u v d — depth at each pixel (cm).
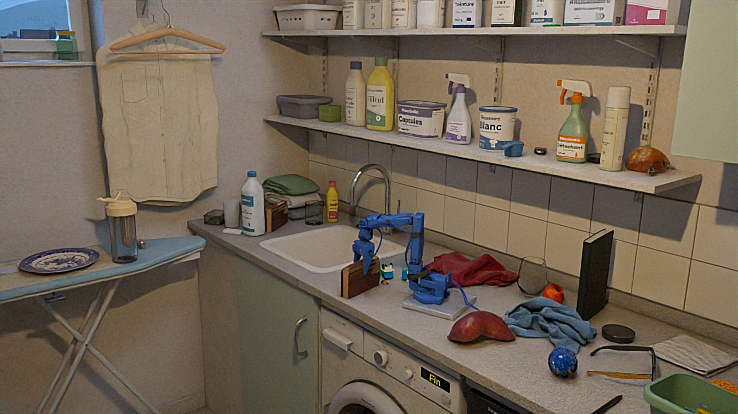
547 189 196.0
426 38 227.5
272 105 279.4
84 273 207.4
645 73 167.4
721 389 121.7
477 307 180.3
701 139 125.5
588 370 145.9
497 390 140.3
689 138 127.3
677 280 168.3
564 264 195.3
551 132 192.7
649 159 157.1
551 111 191.5
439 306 176.6
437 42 223.6
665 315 171.6
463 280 195.0
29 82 215.3
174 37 232.0
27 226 224.1
